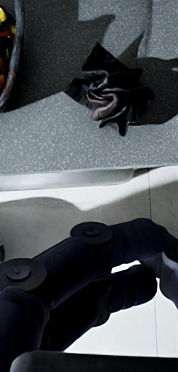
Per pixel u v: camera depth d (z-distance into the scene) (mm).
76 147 317
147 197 1206
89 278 86
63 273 80
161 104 312
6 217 1235
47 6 317
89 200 1218
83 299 92
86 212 1219
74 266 82
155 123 312
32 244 1230
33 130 319
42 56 318
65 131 317
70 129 317
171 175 1201
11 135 320
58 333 85
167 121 312
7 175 348
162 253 97
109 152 315
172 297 91
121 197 1211
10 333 62
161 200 1204
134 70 289
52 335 84
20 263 79
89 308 92
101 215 1216
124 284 99
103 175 370
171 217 1202
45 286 75
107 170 369
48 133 318
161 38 312
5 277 75
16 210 1232
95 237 89
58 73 317
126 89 283
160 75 312
